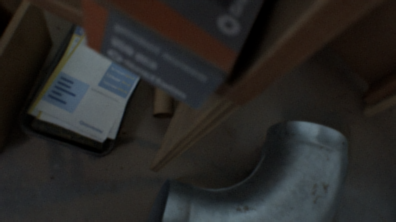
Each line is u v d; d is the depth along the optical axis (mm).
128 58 184
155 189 601
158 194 573
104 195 572
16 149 557
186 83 178
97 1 150
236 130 697
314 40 150
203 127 308
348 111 808
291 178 525
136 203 583
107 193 575
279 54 168
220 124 690
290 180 523
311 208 501
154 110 625
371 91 783
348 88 836
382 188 755
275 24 182
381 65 785
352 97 829
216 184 639
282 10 182
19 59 504
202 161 648
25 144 564
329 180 529
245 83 205
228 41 161
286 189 513
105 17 158
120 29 161
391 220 730
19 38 479
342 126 786
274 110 745
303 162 538
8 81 488
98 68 591
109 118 563
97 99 569
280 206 493
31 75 578
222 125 691
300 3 154
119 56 187
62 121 541
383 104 748
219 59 155
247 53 221
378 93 756
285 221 481
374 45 769
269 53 171
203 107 297
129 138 621
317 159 538
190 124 332
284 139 575
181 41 152
